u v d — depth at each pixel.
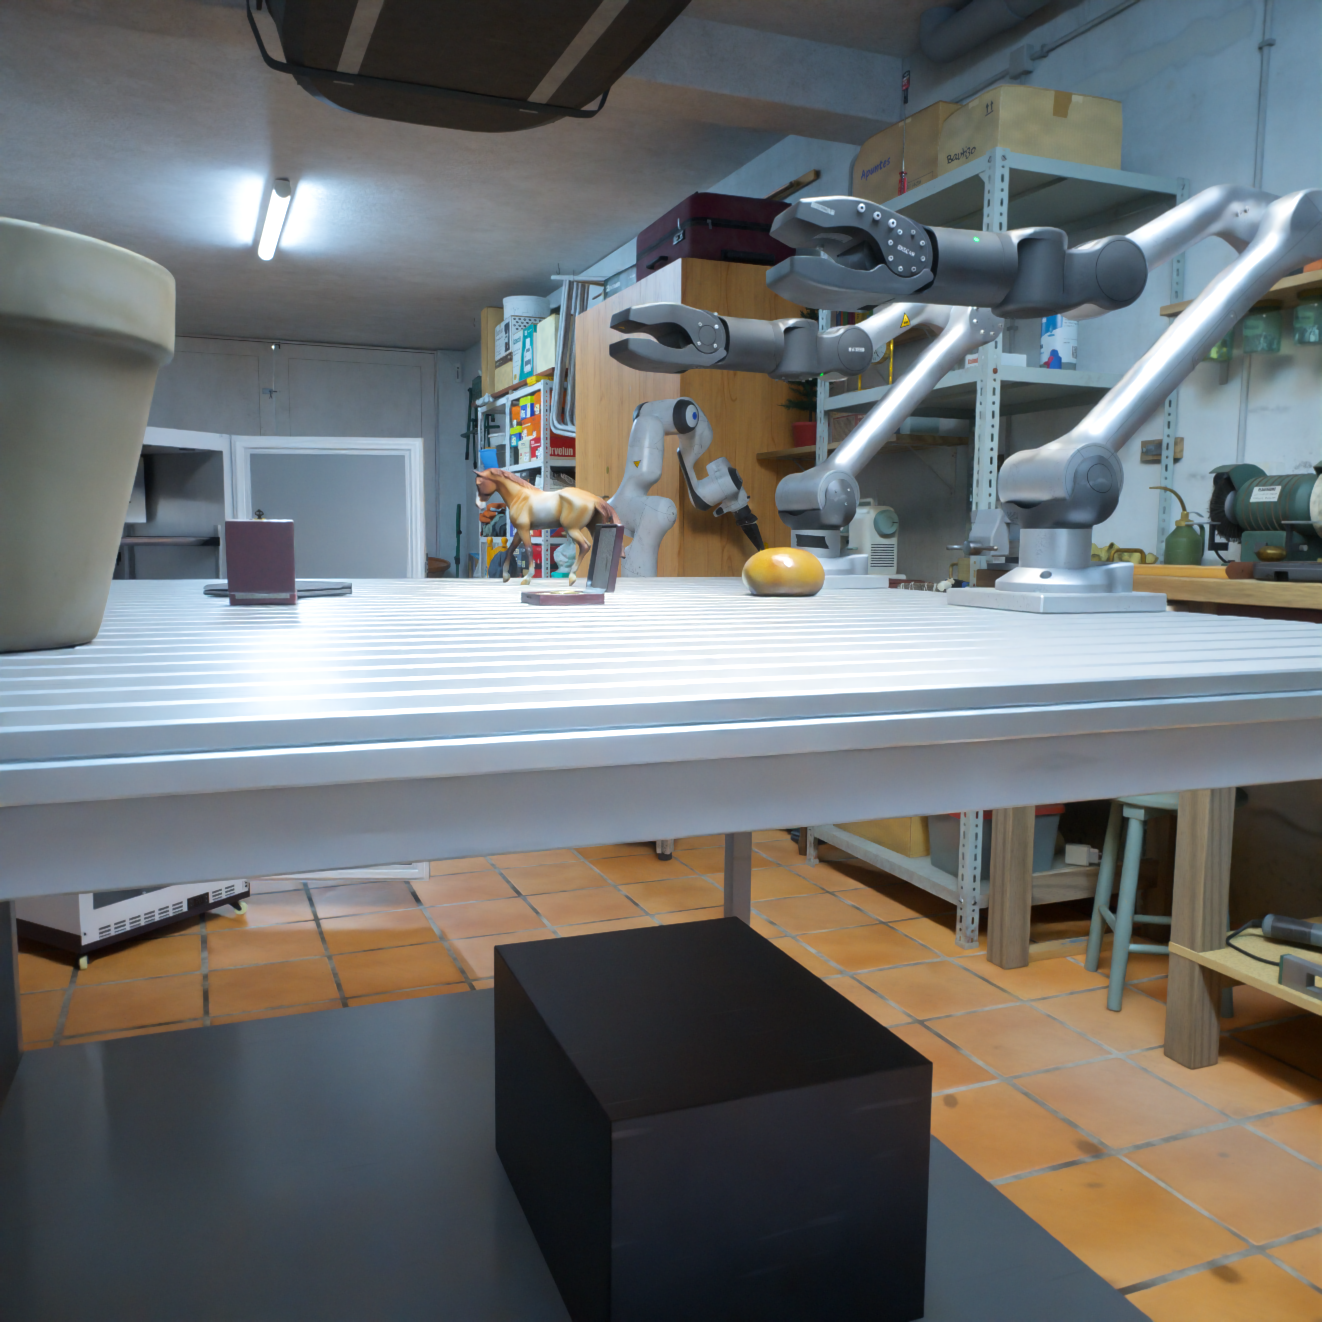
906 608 1.071
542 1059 1.114
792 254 4.193
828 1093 0.987
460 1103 1.443
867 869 3.278
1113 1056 2.105
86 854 0.398
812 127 3.766
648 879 3.165
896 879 3.184
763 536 4.238
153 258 6.486
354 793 0.428
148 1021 2.219
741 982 1.204
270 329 8.723
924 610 1.043
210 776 0.400
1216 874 2.020
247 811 0.415
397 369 9.547
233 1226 1.183
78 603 0.635
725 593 1.329
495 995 1.306
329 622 0.843
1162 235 1.062
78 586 0.631
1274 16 2.455
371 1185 1.260
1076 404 3.007
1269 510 2.209
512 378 6.849
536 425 6.339
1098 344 2.960
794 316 4.191
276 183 5.014
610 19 2.195
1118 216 2.852
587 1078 0.988
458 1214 1.207
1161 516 2.728
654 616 0.935
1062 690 0.535
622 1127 0.920
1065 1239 1.551
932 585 2.862
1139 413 1.072
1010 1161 1.744
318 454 2.711
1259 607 1.865
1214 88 2.603
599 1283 0.958
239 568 1.020
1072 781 0.550
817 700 0.488
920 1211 1.037
